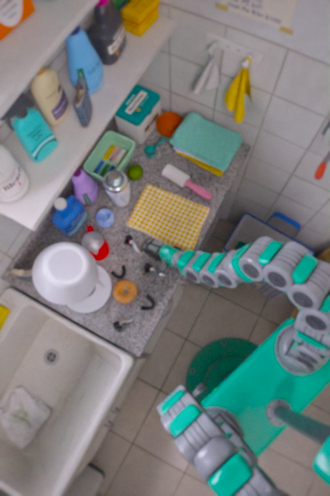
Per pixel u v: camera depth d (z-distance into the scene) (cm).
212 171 146.7
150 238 141.2
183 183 143.2
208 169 147.0
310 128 126.8
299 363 114.4
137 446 197.5
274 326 215.9
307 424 89.9
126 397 205.4
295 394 124.3
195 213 143.4
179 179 143.3
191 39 116.7
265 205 192.8
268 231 200.1
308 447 195.5
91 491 159.4
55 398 152.2
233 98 121.1
